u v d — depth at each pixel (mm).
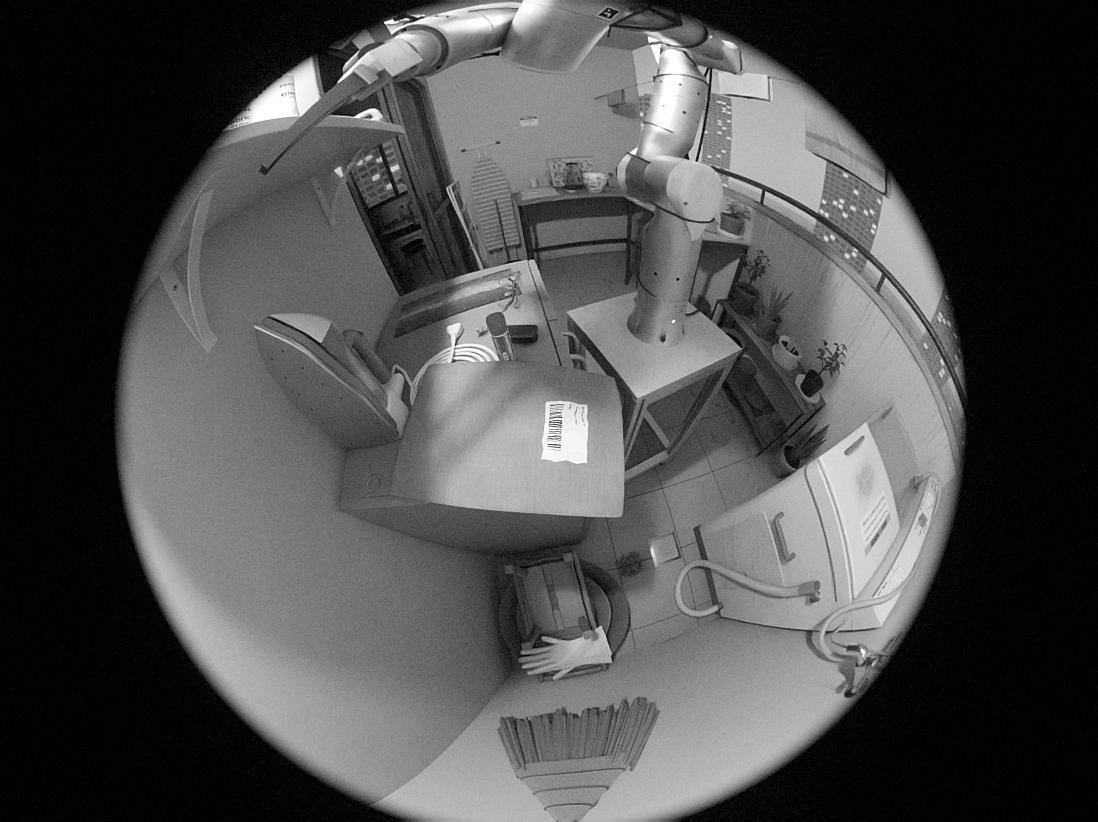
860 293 381
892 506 178
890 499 191
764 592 440
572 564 817
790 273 757
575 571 843
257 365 199
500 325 324
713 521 817
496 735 282
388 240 2635
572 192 1589
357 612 266
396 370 442
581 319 663
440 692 328
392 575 395
